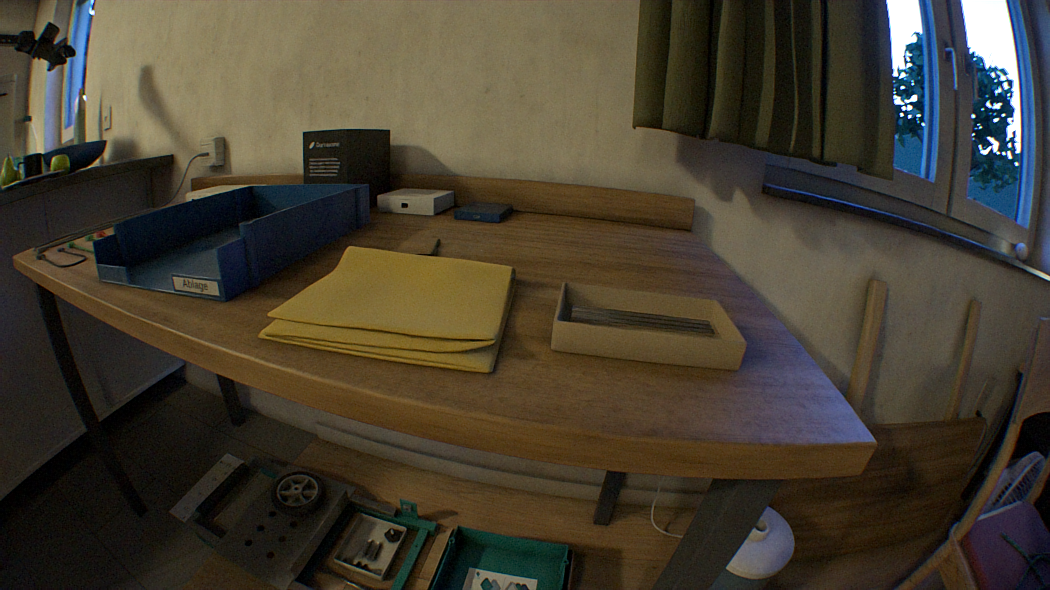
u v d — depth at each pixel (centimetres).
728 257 74.2
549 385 23.1
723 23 43.2
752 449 17.5
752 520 23.7
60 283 31.7
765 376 23.7
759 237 71.3
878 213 59.5
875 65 41.6
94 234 55.9
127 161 88.2
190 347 25.1
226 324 27.2
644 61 54.2
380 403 21.6
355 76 79.0
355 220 57.8
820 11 39.3
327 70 79.7
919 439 59.6
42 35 50.2
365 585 70.8
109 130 103.6
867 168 48.0
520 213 75.4
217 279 30.3
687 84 51.2
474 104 76.1
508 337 28.6
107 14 87.6
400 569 75.2
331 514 81.4
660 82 55.7
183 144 95.8
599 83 69.6
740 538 24.5
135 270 36.5
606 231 64.5
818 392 21.4
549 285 39.1
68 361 53.8
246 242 33.1
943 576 23.6
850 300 69.3
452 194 77.4
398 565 78.0
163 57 87.9
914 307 64.4
